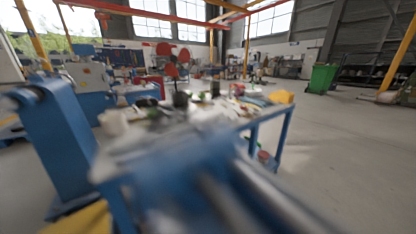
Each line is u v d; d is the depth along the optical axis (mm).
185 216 172
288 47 8685
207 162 151
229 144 166
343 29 6592
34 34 3429
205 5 13231
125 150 469
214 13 13485
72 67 1913
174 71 2102
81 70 1978
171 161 126
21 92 581
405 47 3650
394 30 5384
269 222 158
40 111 735
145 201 117
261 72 6406
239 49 12119
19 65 7680
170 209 111
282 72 9351
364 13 5921
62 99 829
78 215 867
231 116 757
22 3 3186
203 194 130
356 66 5961
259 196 128
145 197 116
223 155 165
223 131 180
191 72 13362
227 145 164
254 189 134
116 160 420
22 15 3237
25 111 703
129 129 618
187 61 2102
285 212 110
